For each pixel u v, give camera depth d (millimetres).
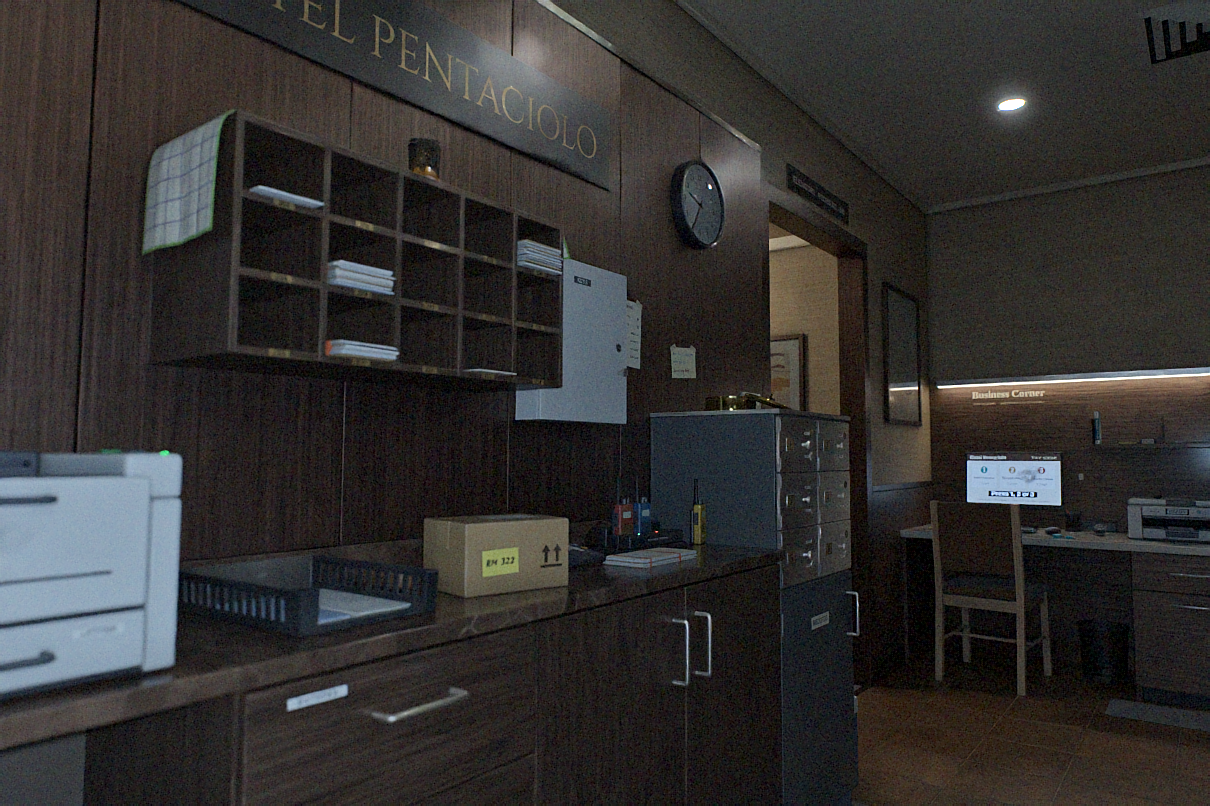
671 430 2425
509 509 1969
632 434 2400
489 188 1959
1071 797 2697
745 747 1946
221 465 1401
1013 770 2927
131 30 1312
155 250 1312
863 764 2980
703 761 1788
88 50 1260
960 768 2945
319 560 1475
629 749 1568
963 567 4083
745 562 1966
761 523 2227
